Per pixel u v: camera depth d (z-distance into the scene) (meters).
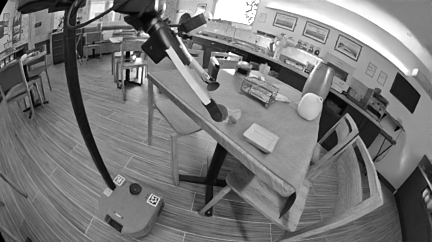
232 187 0.569
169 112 0.889
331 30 1.771
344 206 0.292
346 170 0.438
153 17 0.196
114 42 1.273
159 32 0.211
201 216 0.817
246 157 0.323
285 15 2.248
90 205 0.580
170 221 0.730
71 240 0.325
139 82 2.172
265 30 2.674
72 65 0.251
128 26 3.606
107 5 2.639
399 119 1.195
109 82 1.925
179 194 0.908
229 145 0.351
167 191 0.898
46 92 1.156
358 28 1.376
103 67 2.418
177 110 0.932
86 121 0.378
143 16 0.188
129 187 0.680
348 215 0.237
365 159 0.353
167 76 0.609
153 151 1.148
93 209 0.572
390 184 1.363
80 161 0.777
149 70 0.797
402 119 1.138
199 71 0.337
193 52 0.994
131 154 1.043
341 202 0.327
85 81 1.754
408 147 1.044
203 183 0.999
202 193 0.966
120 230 0.498
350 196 0.297
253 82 0.599
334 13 1.583
